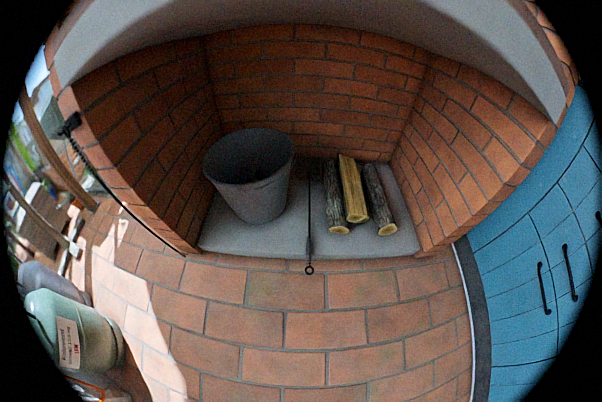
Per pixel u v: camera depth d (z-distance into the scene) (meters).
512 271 0.244
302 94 0.615
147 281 0.476
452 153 0.418
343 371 0.350
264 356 0.381
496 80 0.186
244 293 0.515
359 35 0.418
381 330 0.435
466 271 0.504
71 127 0.104
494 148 0.252
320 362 0.374
